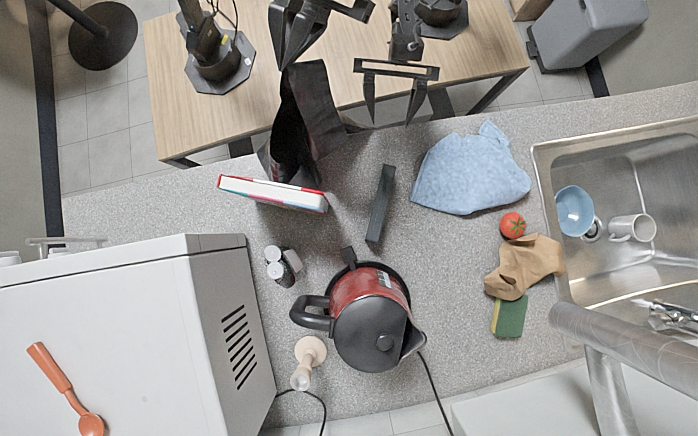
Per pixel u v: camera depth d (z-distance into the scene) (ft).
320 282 2.152
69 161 5.274
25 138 4.750
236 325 1.653
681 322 1.893
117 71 5.429
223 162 2.226
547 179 2.204
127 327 1.262
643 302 2.118
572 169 2.784
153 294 1.276
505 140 2.192
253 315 1.958
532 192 2.204
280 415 2.065
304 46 1.154
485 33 2.750
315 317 1.483
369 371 1.410
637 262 2.698
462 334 2.117
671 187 2.478
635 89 4.531
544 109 2.261
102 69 5.413
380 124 4.467
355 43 2.736
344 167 2.220
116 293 1.275
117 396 1.233
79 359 1.248
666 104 2.268
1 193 4.274
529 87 5.378
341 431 1.909
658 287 2.138
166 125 2.675
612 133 2.232
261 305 2.138
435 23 2.690
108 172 5.252
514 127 2.247
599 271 2.696
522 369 2.089
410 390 2.082
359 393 2.081
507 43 2.742
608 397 0.273
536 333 2.112
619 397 0.269
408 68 2.714
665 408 0.315
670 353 0.207
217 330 1.414
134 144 5.296
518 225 2.030
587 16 4.039
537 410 0.354
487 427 0.348
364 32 2.746
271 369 2.037
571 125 2.250
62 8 4.633
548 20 4.822
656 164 2.568
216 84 2.676
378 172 2.217
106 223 2.188
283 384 2.087
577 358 2.091
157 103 2.695
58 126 5.337
